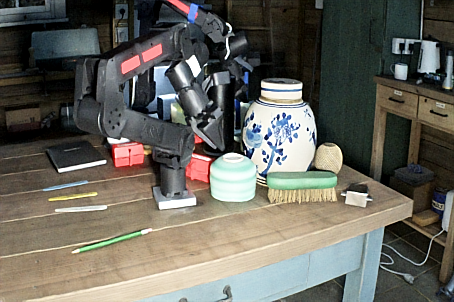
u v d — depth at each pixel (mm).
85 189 1032
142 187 1055
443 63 2341
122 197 995
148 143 848
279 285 915
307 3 3810
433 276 2166
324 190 986
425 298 1988
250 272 868
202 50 969
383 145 2563
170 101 3157
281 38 3856
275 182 971
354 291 1068
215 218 908
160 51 840
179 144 938
